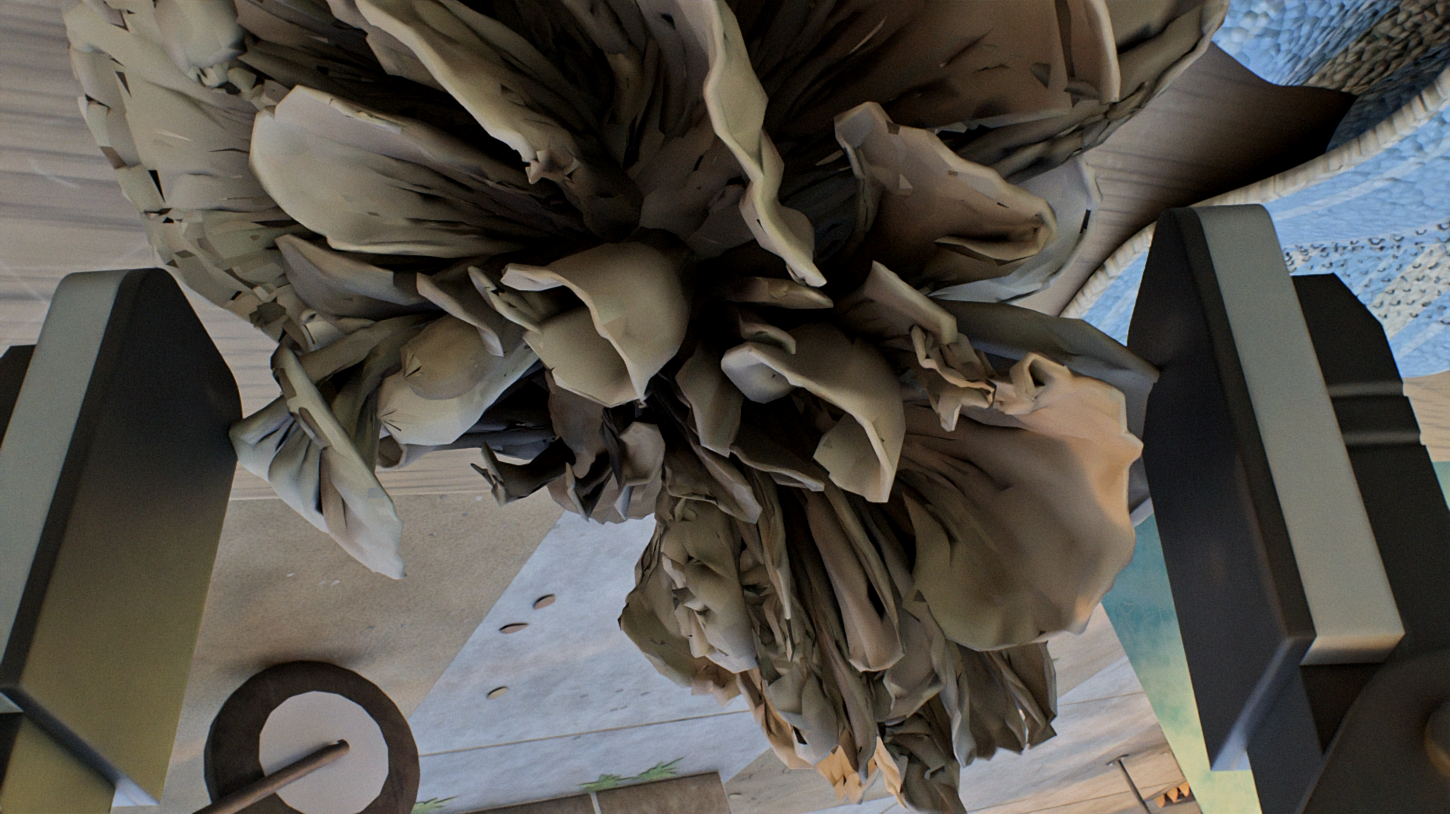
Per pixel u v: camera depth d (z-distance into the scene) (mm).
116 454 102
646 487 159
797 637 114
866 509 112
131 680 102
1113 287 254
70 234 168
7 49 143
